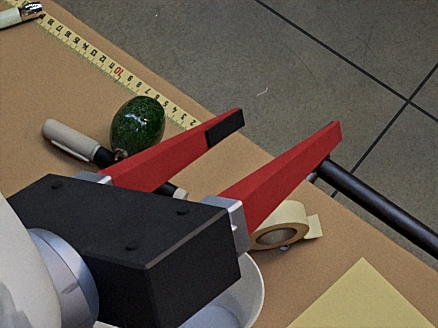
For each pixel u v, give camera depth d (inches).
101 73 44.74
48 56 45.05
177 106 44.16
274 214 40.15
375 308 41.17
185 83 84.18
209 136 28.72
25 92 44.52
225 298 40.64
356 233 42.22
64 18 45.62
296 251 42.03
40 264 20.30
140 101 42.53
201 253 23.25
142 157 27.57
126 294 22.82
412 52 84.65
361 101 83.36
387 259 41.85
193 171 43.22
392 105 83.19
